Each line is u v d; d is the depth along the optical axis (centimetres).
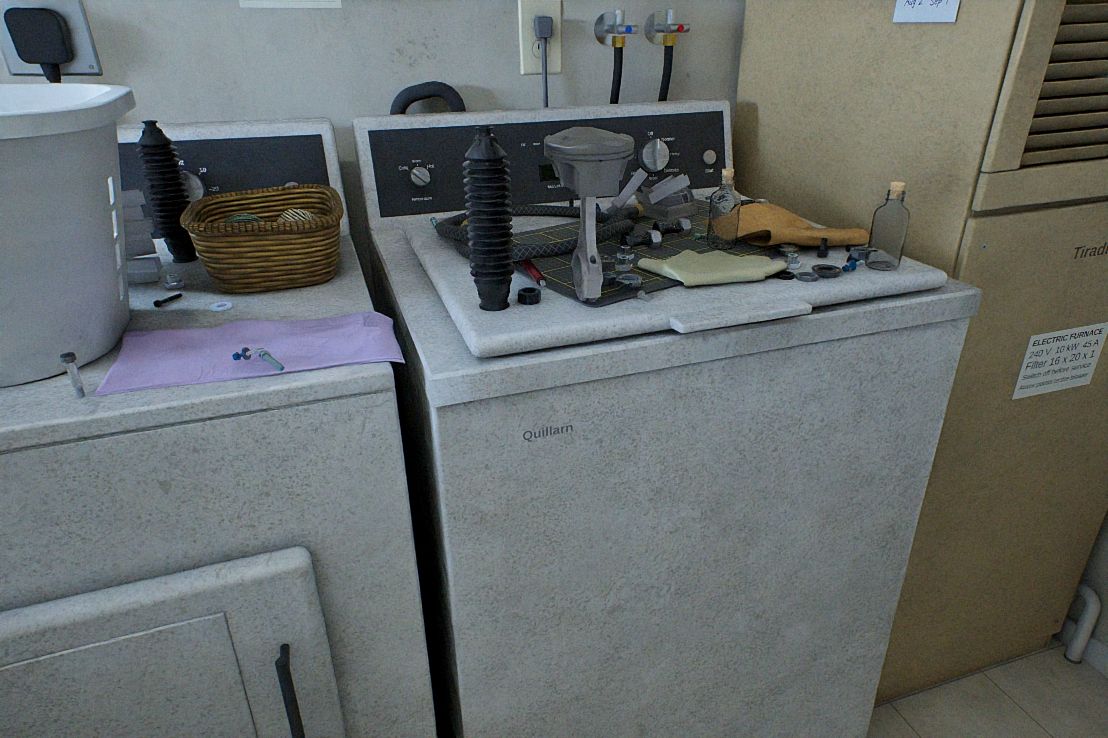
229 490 69.6
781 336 81.0
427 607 123.3
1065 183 99.0
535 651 89.2
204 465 67.8
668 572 91.3
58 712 69.2
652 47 135.8
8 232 61.0
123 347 74.5
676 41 136.8
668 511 86.9
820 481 93.7
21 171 59.6
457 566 79.7
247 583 70.5
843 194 118.7
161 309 85.2
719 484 87.9
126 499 66.7
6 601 67.0
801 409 87.2
